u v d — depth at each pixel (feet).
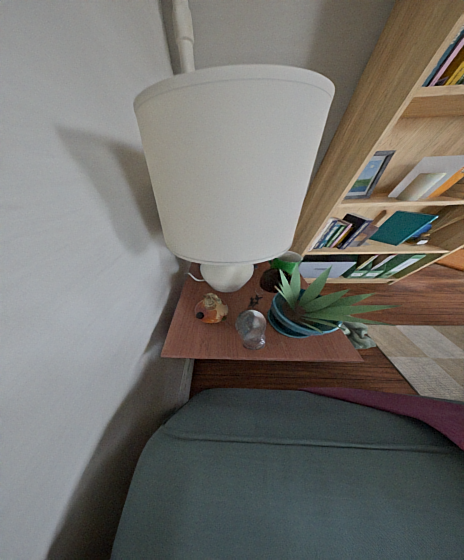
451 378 2.002
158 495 0.472
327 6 1.281
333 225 2.361
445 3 0.959
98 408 0.613
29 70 0.403
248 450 0.553
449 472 0.493
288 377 2.085
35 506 0.408
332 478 0.485
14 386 0.369
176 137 0.378
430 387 1.930
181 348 0.946
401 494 0.455
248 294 1.327
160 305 1.218
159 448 0.580
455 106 1.423
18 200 0.379
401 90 1.198
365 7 1.281
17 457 0.373
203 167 0.407
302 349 0.917
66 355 0.491
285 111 0.334
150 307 1.053
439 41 0.986
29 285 0.399
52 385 0.450
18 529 0.374
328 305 0.872
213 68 0.282
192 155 0.394
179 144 0.387
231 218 0.507
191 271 1.653
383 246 2.820
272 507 0.442
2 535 0.347
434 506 0.436
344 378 2.054
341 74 1.571
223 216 0.504
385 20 1.326
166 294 1.347
